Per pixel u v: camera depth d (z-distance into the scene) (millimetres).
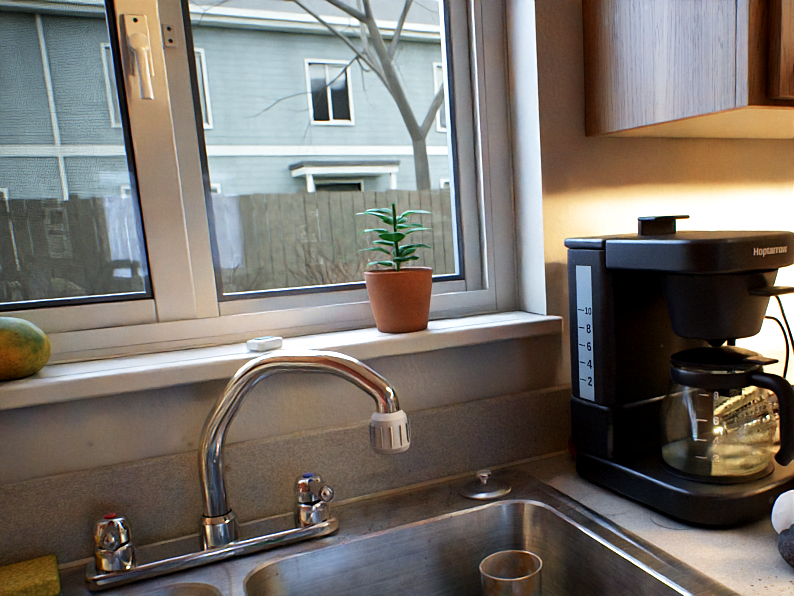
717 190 1211
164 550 791
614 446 931
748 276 801
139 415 841
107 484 816
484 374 1050
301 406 929
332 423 952
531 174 1071
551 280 1081
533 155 1059
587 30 1035
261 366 745
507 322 1034
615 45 985
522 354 1075
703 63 851
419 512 906
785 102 828
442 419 1004
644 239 828
